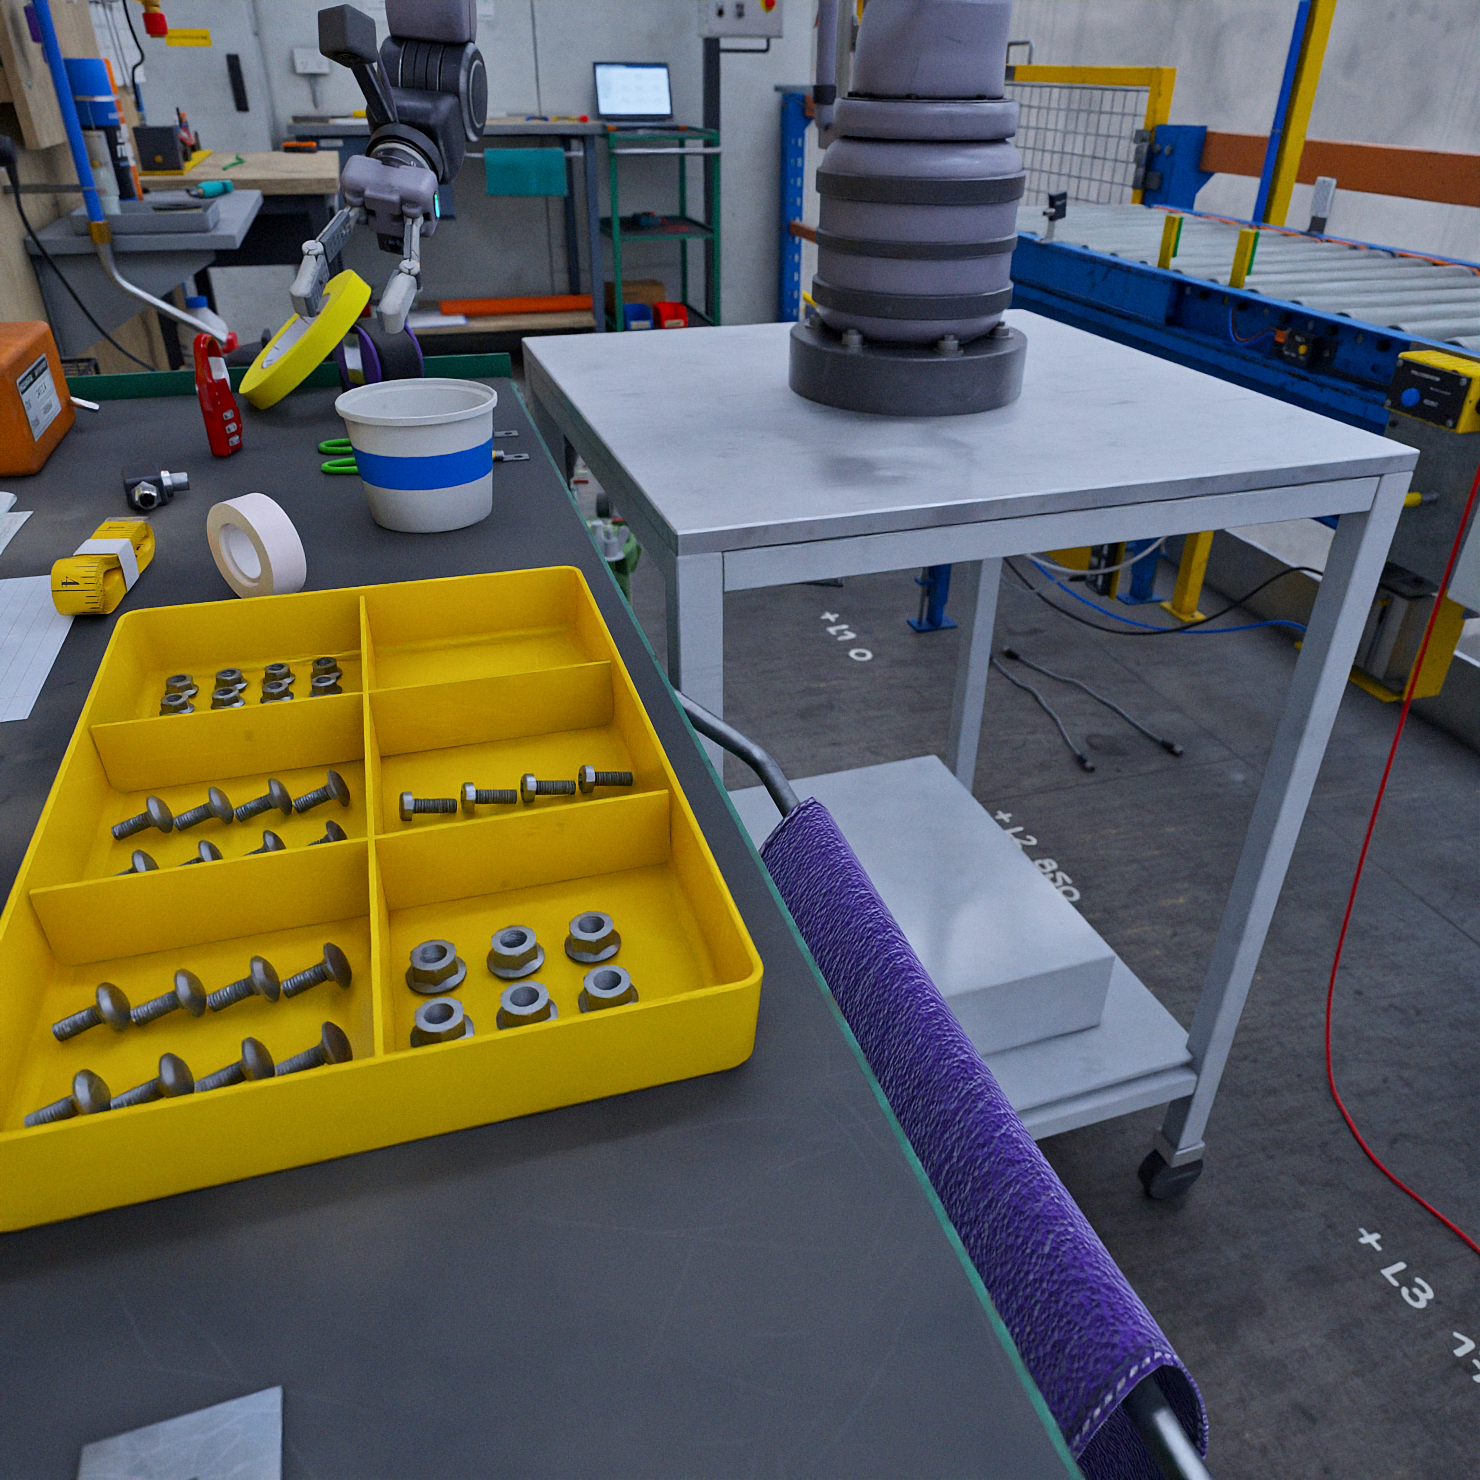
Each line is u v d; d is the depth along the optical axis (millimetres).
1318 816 1955
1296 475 823
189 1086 300
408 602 527
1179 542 2897
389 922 368
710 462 806
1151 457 828
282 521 562
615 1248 271
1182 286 1660
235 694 483
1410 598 1544
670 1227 276
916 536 745
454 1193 284
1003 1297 348
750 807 1391
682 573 702
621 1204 282
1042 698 2307
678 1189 286
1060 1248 335
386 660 527
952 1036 403
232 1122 272
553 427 1180
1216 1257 1231
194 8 3748
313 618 518
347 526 683
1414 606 1544
